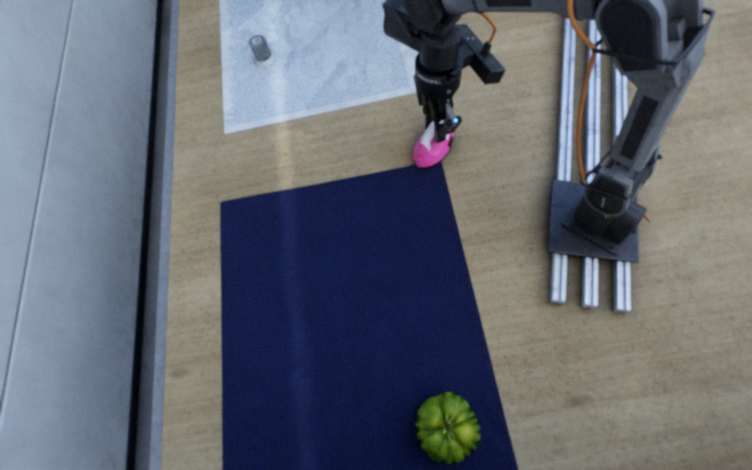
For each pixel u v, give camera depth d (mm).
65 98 1319
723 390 681
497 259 803
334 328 788
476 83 960
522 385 717
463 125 922
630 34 441
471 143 903
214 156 966
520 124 907
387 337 771
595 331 736
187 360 798
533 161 871
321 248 851
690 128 859
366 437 713
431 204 860
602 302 752
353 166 915
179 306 840
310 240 860
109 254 1381
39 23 1273
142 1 1907
